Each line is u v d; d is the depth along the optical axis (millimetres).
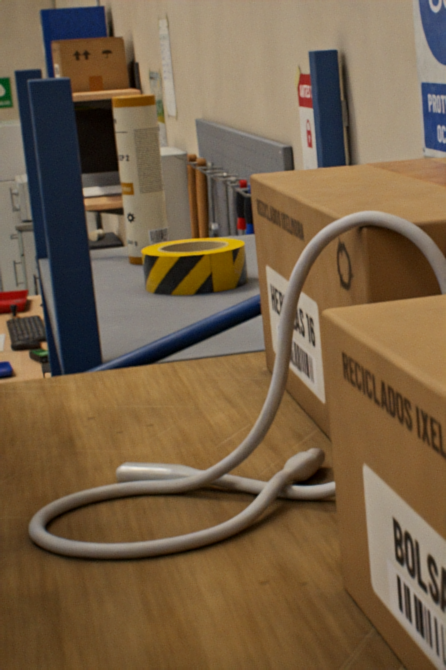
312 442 788
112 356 1194
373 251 658
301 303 817
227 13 2697
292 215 812
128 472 725
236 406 875
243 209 2495
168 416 862
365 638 529
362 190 804
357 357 508
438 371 442
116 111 1648
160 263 1462
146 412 874
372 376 492
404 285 665
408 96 1582
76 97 4291
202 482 703
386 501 495
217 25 2832
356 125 1828
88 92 4464
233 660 517
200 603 572
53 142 1108
